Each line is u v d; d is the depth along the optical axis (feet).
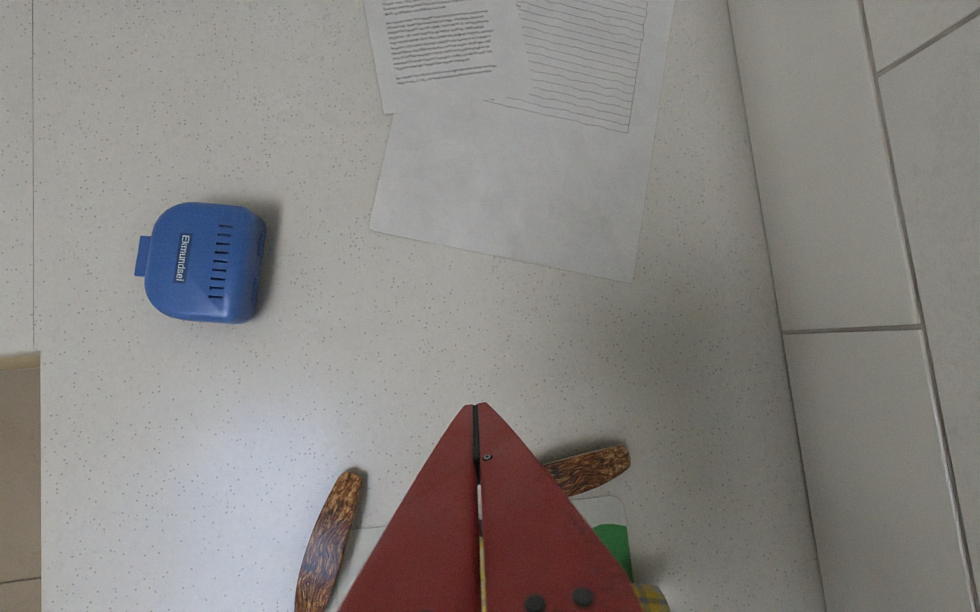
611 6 1.147
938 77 0.710
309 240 1.019
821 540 1.024
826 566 1.016
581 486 0.951
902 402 0.813
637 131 1.116
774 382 1.083
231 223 0.917
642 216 1.097
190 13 1.049
